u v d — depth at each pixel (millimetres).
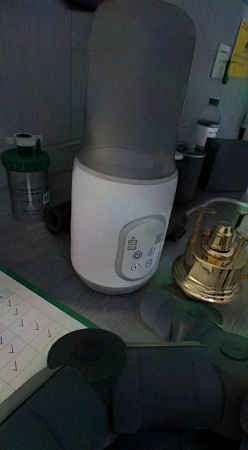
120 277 305
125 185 242
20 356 252
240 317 337
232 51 1139
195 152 539
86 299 326
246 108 1643
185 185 546
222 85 1211
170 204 286
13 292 315
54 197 537
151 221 269
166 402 51
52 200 525
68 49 540
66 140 639
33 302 307
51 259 379
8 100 491
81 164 258
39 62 505
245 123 1685
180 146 561
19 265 360
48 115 571
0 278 330
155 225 276
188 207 585
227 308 347
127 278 304
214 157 625
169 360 55
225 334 66
